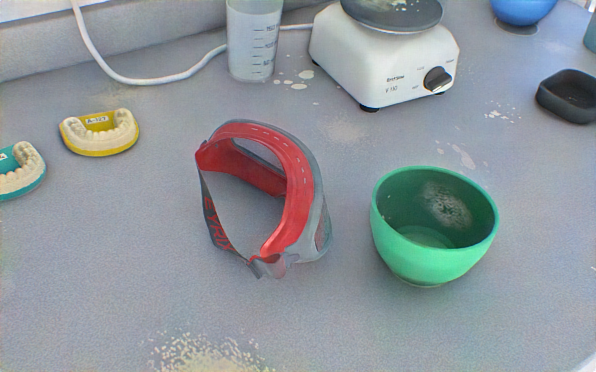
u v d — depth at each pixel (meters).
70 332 0.507
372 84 0.737
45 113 0.706
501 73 0.863
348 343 0.525
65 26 0.746
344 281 0.573
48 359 0.488
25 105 0.713
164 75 0.782
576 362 0.533
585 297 0.586
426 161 0.709
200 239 0.593
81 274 0.550
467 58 0.884
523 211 0.664
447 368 0.517
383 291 0.568
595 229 0.654
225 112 0.739
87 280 0.546
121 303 0.532
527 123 0.782
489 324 0.553
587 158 0.742
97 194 0.622
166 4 0.807
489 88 0.832
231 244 0.590
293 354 0.512
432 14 0.755
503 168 0.713
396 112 0.772
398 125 0.753
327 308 0.549
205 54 0.826
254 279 0.564
